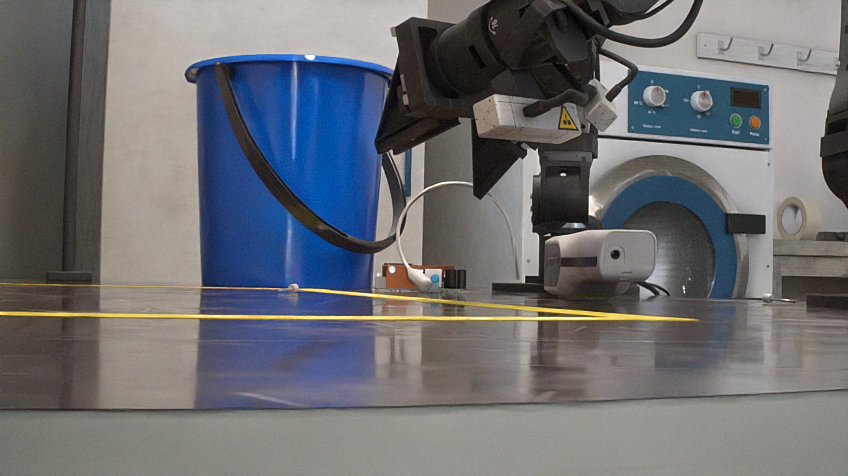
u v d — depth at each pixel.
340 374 0.283
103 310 0.617
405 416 0.221
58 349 0.333
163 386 0.242
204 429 0.207
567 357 0.353
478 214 2.480
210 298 0.893
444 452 0.224
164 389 0.237
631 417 0.239
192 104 2.149
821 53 3.608
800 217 3.585
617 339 0.452
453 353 0.363
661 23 3.400
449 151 2.632
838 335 0.497
